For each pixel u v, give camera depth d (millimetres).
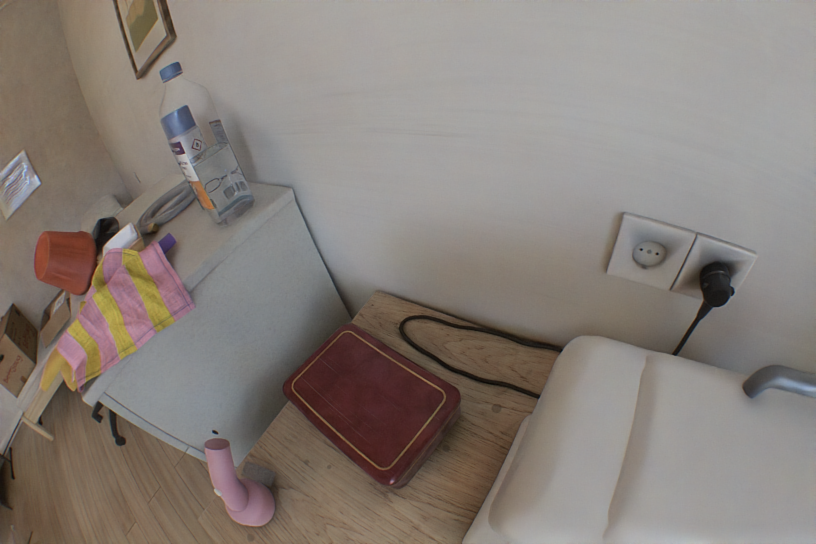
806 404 61
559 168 273
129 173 1503
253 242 466
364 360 395
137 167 1224
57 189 1367
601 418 111
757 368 245
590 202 277
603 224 284
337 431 326
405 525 286
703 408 93
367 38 271
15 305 1063
